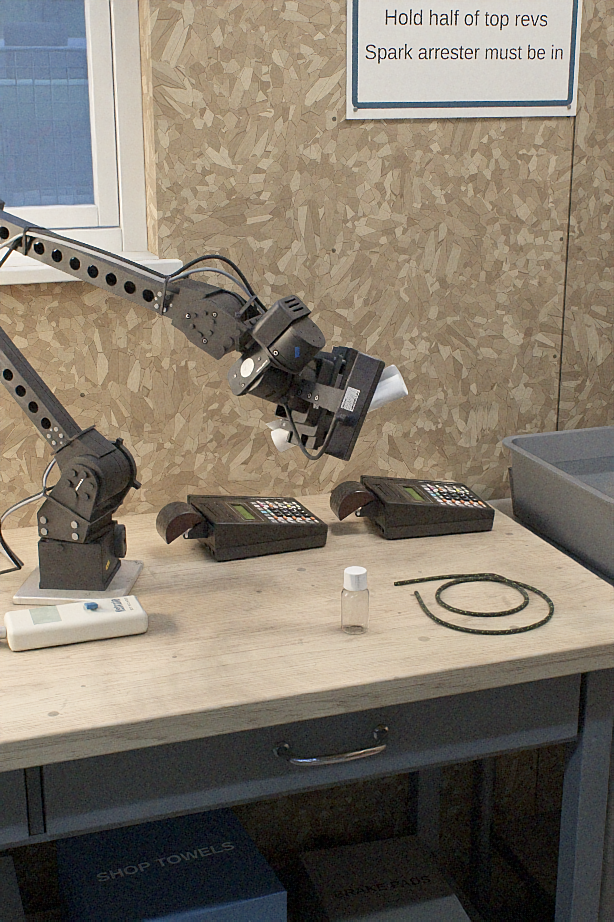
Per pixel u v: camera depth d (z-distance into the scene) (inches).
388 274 80.58
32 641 60.42
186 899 67.31
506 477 87.65
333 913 73.63
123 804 57.64
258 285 77.95
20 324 73.86
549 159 82.05
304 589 67.73
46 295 73.89
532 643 61.25
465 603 65.89
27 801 56.72
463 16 77.35
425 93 77.92
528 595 66.87
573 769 66.87
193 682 57.43
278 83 74.91
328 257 78.94
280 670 58.56
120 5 73.43
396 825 92.80
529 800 96.27
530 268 83.78
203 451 79.77
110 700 55.80
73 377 75.75
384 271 80.43
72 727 53.50
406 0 75.92
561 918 69.79
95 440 65.81
